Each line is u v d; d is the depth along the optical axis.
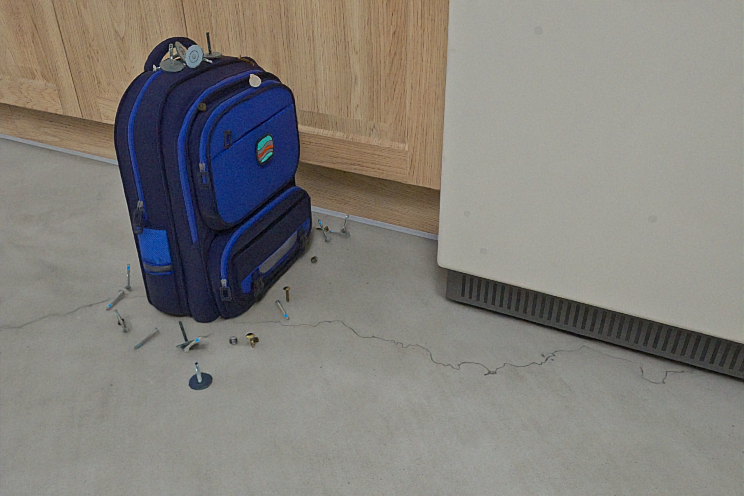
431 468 0.826
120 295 1.163
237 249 1.044
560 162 0.866
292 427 0.890
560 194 0.889
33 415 0.914
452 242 1.015
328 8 1.112
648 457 0.834
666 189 0.817
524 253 0.963
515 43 0.815
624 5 0.734
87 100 1.527
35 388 0.962
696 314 0.882
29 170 1.673
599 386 0.950
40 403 0.935
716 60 0.718
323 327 1.083
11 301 1.160
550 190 0.893
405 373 0.982
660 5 0.717
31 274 1.237
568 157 0.857
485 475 0.815
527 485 0.800
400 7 1.056
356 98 1.176
